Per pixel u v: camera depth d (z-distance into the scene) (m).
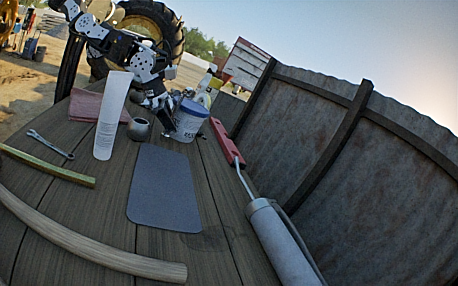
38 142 0.224
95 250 0.135
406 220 0.292
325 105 0.839
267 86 1.395
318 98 0.883
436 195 0.206
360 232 0.441
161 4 2.436
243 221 0.342
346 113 0.624
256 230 0.301
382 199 0.417
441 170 0.215
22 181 0.145
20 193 0.129
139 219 0.233
